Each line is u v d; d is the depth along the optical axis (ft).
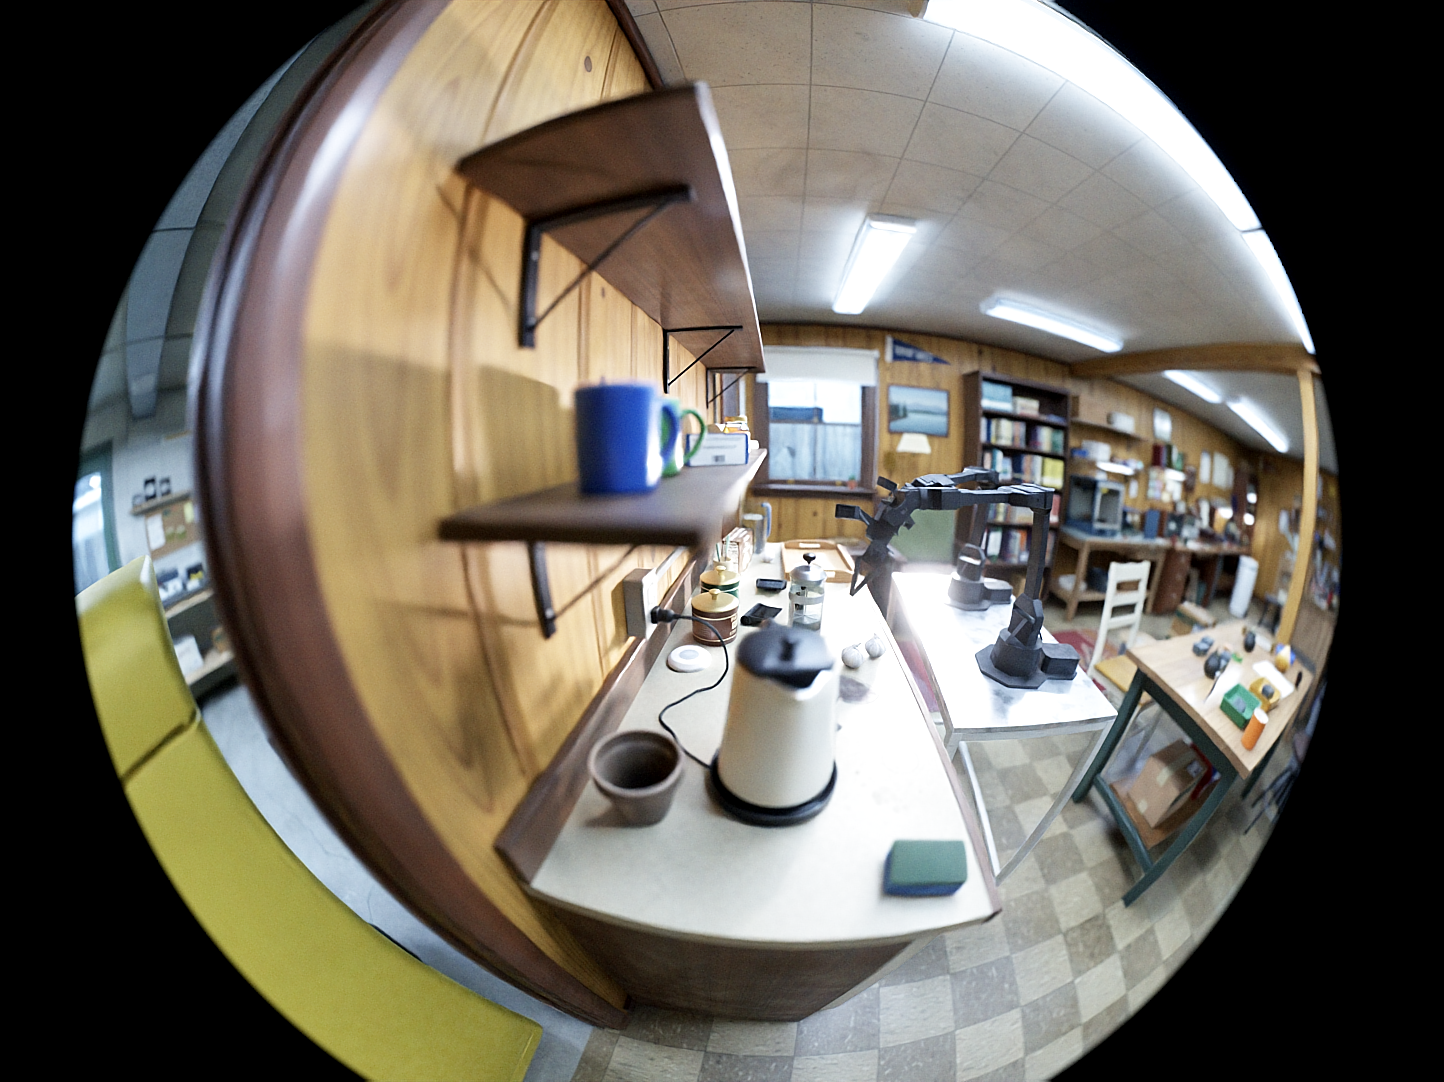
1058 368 7.935
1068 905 1.612
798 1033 1.365
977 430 8.273
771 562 4.709
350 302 0.480
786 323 9.249
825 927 0.847
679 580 3.373
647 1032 1.423
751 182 3.302
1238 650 1.477
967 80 0.967
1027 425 8.561
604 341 1.761
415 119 0.370
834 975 0.952
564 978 0.988
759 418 10.067
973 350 8.499
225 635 0.330
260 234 0.177
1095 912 1.258
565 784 1.342
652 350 2.495
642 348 2.301
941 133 1.788
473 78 0.429
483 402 0.998
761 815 1.328
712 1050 1.246
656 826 1.340
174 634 2.487
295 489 0.421
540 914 1.064
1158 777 1.736
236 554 0.314
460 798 0.841
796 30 0.971
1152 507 7.771
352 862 2.272
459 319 0.844
